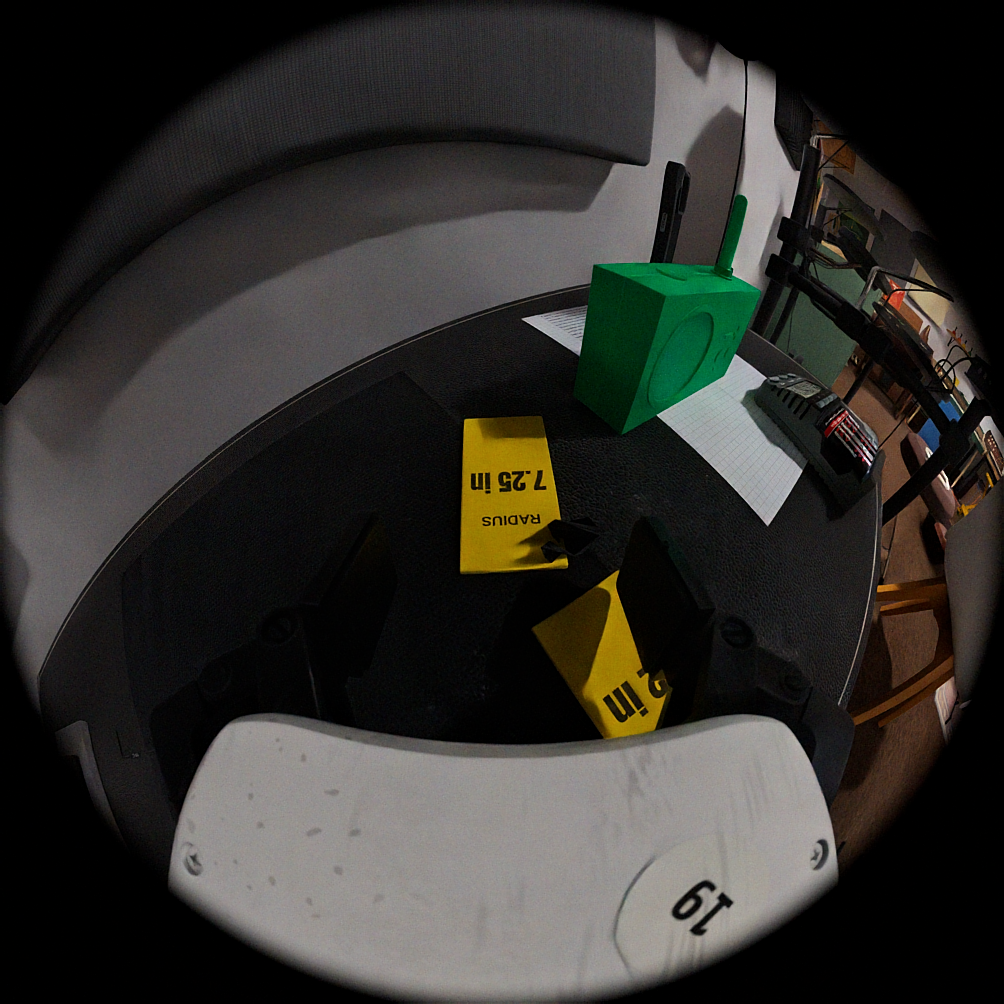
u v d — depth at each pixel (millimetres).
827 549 115
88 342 57
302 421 176
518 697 94
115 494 130
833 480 131
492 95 85
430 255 214
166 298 96
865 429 180
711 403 178
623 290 107
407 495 141
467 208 195
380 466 151
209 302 124
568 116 115
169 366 127
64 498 79
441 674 99
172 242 72
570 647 100
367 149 108
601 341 135
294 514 136
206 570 118
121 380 98
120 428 114
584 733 86
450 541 128
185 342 128
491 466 144
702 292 102
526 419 161
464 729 88
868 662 431
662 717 57
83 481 95
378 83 51
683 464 149
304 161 86
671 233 176
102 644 79
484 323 235
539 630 104
